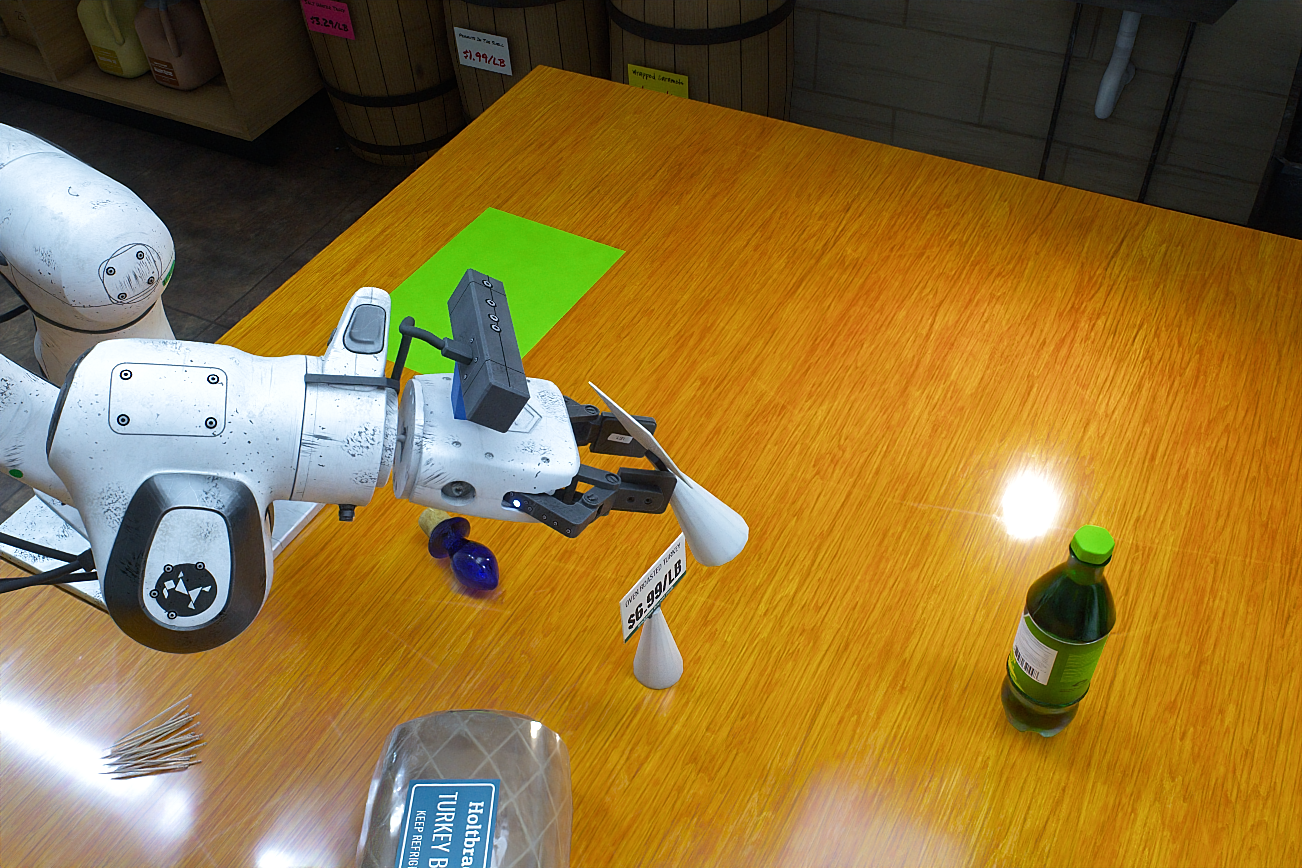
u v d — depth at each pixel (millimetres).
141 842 934
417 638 1059
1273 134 2406
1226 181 2516
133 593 645
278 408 666
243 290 2734
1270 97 2361
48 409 723
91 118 3332
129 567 644
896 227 1458
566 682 1019
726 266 1420
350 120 3009
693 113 1673
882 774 944
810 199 1510
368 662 1043
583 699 1006
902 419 1223
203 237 2893
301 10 2910
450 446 697
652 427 802
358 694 1021
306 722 1004
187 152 3177
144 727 1008
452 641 1055
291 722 1004
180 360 655
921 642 1030
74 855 929
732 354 1308
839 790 936
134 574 643
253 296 2716
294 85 3085
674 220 1492
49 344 957
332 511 1172
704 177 1557
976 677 1002
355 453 678
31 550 745
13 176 892
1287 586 1052
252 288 2738
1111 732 960
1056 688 891
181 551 647
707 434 1222
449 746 852
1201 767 934
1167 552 1085
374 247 1483
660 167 1579
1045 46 2508
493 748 850
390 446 697
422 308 1391
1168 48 2392
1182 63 2363
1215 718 964
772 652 1030
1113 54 2342
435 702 1011
